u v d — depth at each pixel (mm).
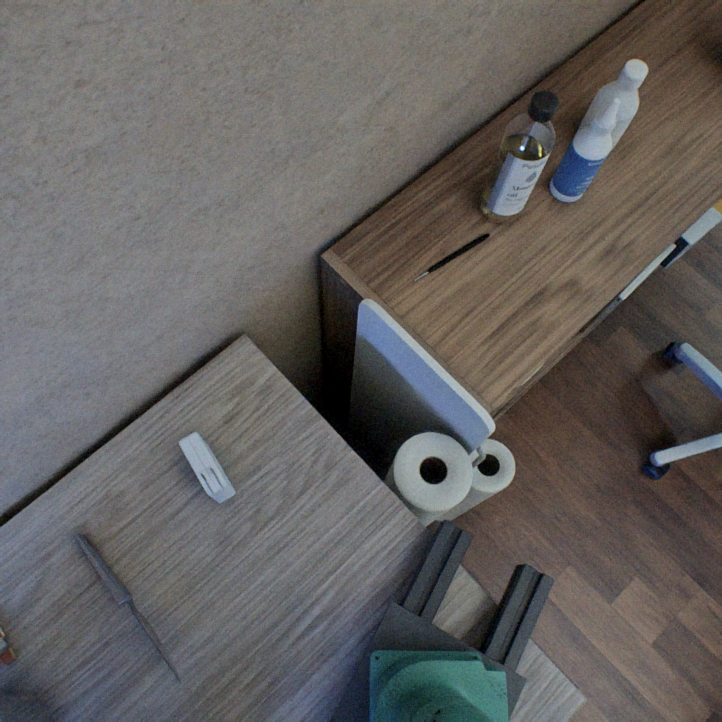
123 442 878
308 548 841
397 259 932
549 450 1669
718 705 1492
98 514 847
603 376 1737
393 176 944
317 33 589
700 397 1726
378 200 970
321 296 1102
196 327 856
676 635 1537
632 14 1090
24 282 560
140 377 849
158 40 471
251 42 538
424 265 930
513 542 1594
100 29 431
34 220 515
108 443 877
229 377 911
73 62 435
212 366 915
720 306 1813
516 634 778
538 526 1608
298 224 844
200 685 787
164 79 502
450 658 710
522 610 792
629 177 987
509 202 899
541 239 949
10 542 833
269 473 870
